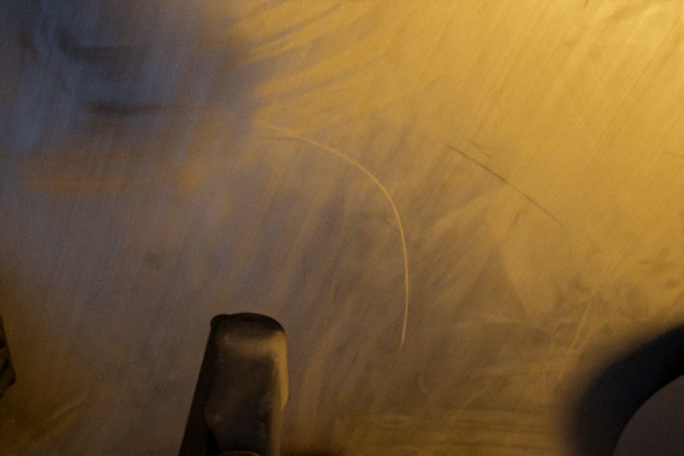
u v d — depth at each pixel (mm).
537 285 286
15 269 329
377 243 291
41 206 313
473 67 256
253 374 130
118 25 273
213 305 318
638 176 261
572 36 246
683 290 275
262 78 272
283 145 281
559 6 243
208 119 282
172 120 285
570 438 312
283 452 345
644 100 250
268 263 304
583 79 251
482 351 302
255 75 272
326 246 296
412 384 316
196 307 320
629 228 269
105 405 353
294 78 269
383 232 288
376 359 314
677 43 241
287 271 304
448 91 261
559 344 294
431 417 321
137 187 300
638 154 258
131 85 282
